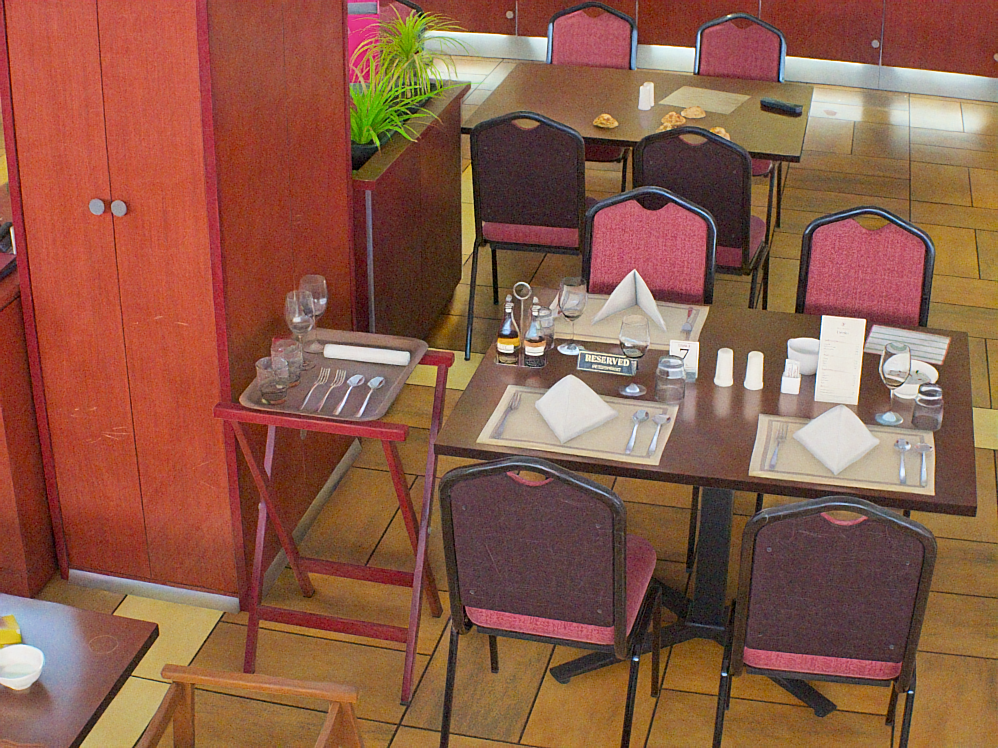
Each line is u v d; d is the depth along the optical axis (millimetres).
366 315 5208
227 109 3862
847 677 3430
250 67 3973
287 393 3821
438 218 5871
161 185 3880
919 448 3622
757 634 3330
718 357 3918
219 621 4333
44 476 4387
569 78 6429
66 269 4052
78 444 4280
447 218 5997
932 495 3450
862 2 8833
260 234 4180
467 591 3483
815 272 4610
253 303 4185
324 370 3899
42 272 4074
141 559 4395
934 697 4003
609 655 4123
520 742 3874
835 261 4585
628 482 5026
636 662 3553
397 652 4212
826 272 4600
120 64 3767
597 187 7498
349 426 3688
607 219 4691
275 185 4246
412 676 4013
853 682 3465
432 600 4283
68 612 3038
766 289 5888
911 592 3169
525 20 9374
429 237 5778
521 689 4068
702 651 4213
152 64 3747
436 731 3915
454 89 5888
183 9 3668
